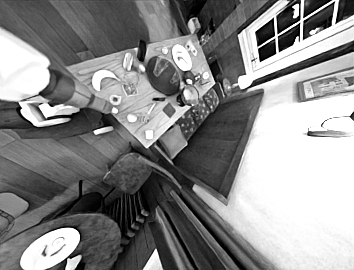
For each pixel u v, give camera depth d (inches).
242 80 58.01
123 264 22.78
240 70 63.67
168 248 17.62
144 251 22.53
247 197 19.46
